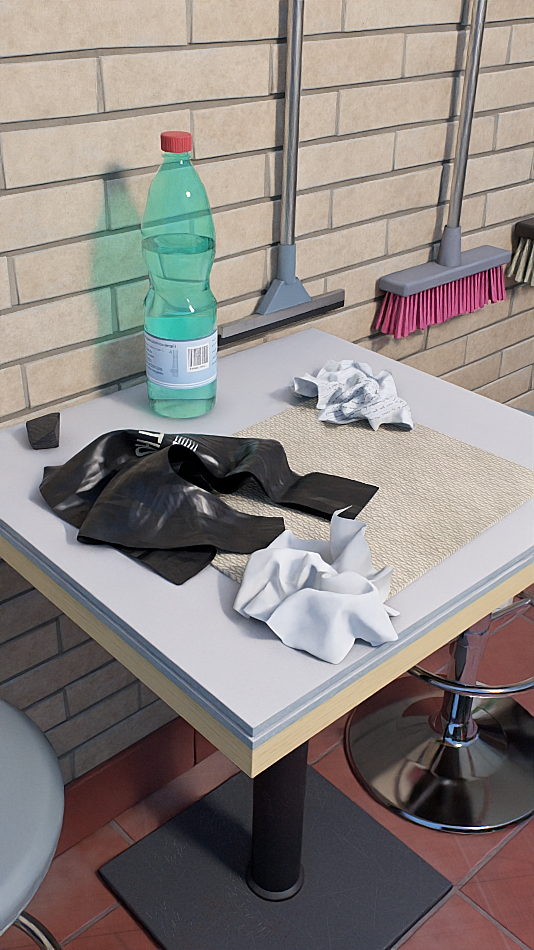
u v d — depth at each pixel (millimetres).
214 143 1172
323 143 1307
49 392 1150
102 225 1108
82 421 1135
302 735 767
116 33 1026
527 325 1881
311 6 1193
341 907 1424
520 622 2048
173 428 1125
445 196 1533
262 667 767
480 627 1541
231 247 1260
